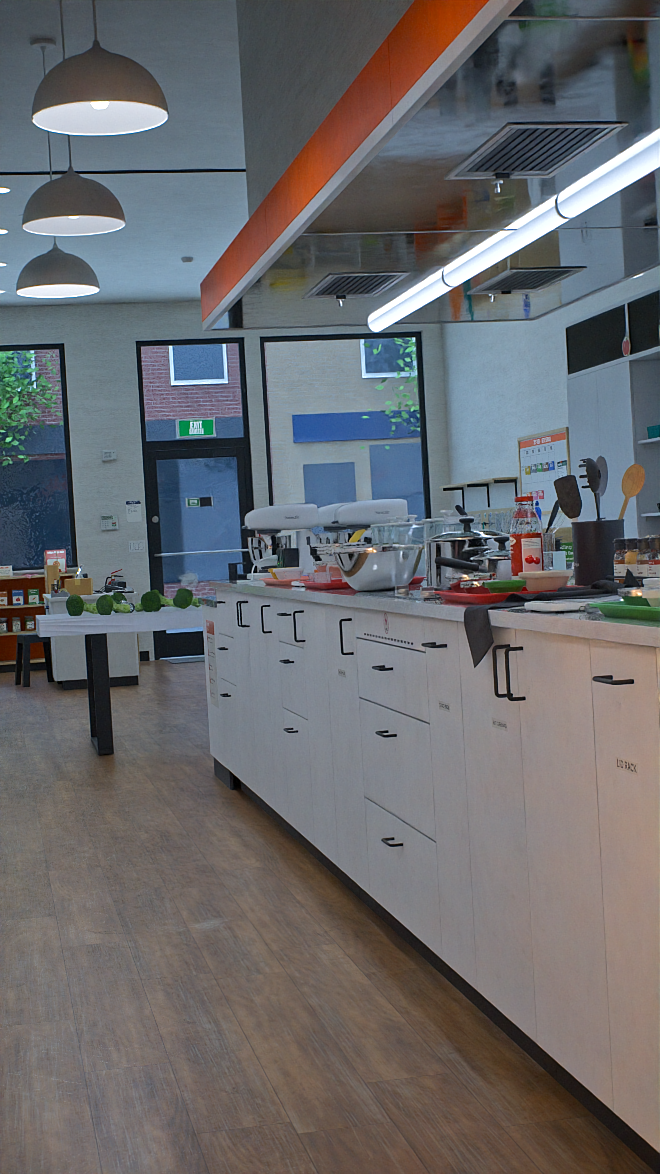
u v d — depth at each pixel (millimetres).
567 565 6715
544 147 4462
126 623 9478
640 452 10986
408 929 4428
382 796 4635
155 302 17323
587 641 2949
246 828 6781
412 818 4307
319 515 7743
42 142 10367
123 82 4932
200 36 8396
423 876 4230
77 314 17176
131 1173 3093
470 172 4715
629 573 3707
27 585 17123
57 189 6583
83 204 6561
